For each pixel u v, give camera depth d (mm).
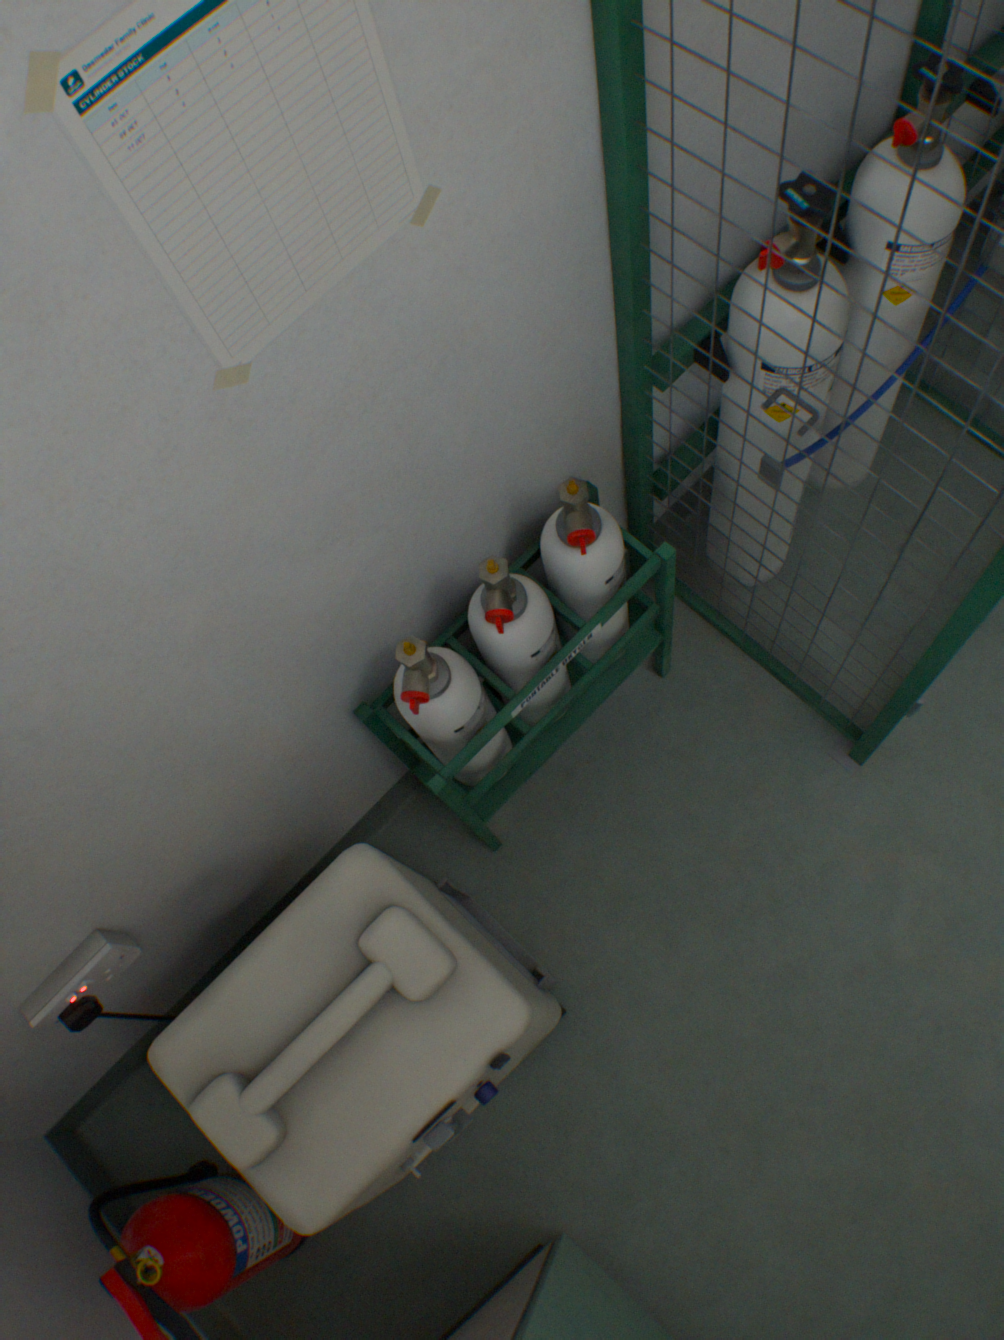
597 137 904
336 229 751
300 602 1092
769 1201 1510
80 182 569
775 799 1702
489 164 826
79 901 1169
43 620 809
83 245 602
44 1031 1338
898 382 1535
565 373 1175
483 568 1144
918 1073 1533
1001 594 980
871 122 1306
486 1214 1568
